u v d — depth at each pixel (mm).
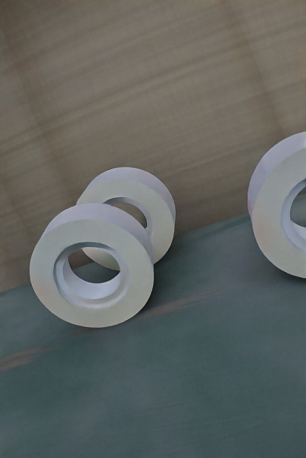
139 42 215
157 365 144
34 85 232
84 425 131
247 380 121
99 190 198
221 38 210
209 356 138
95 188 198
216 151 240
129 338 166
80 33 216
